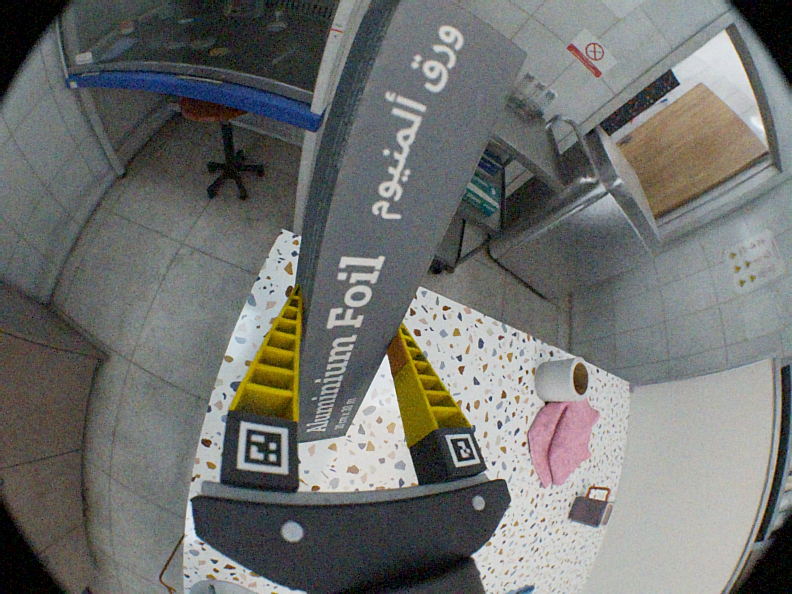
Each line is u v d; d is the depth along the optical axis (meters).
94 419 0.576
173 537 0.571
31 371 0.225
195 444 0.790
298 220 1.005
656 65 0.418
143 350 0.794
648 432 0.627
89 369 0.557
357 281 0.113
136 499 0.557
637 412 0.709
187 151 1.074
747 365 0.316
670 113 1.016
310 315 0.116
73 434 0.406
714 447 0.343
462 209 0.967
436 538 0.061
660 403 0.630
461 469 0.093
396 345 0.149
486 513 0.075
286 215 1.228
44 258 0.462
